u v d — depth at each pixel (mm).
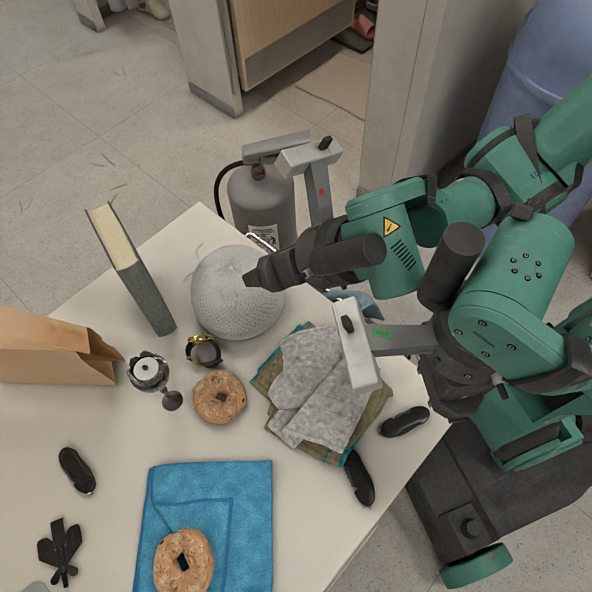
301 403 741
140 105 2512
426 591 1343
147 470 751
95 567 683
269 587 649
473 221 593
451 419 529
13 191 2221
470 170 640
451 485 1306
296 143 1226
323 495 721
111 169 2271
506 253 375
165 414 796
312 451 750
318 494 722
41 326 728
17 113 2518
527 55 1304
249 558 674
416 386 804
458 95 1728
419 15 1341
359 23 2715
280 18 2186
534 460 916
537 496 1303
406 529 1426
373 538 1417
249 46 2155
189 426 784
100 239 712
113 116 2474
